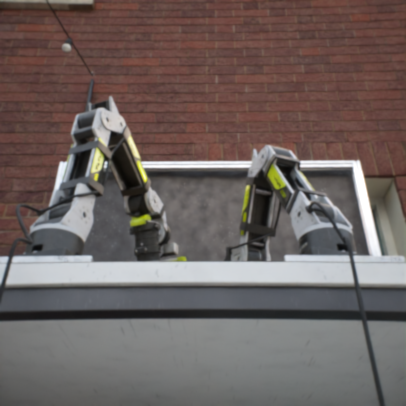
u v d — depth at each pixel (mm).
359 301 660
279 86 2840
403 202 2385
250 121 2692
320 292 728
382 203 2617
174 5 3277
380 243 2541
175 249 1270
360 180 1991
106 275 736
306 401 1323
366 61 2943
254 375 1132
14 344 951
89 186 964
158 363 1062
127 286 737
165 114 2729
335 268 739
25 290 736
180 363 1061
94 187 971
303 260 760
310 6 3246
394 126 2653
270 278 730
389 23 3130
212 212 1961
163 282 729
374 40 3044
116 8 3262
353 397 1275
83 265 746
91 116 1072
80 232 876
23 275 739
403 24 3120
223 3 3281
